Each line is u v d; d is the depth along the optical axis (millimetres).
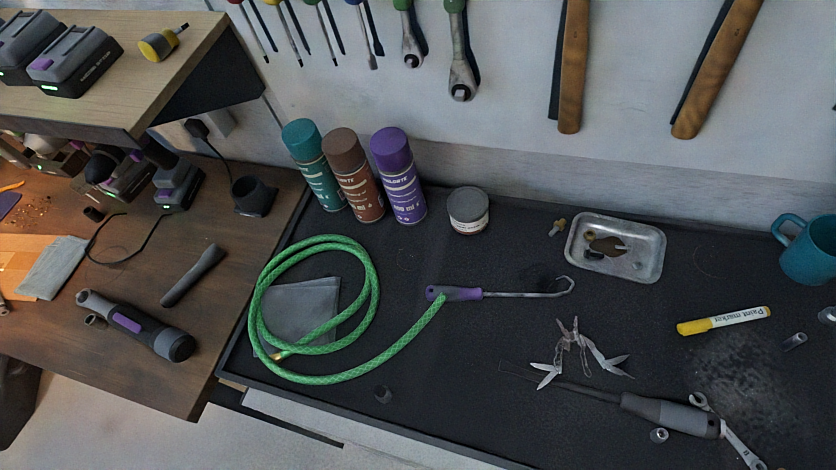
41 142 902
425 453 710
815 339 648
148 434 1700
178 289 902
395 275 826
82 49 649
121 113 618
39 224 1114
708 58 495
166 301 892
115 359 869
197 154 1172
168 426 1703
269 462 1569
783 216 684
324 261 870
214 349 843
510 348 718
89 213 1050
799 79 514
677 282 728
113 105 632
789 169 624
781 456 582
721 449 598
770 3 457
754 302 690
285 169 1066
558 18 536
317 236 888
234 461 1592
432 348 740
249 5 659
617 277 750
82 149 1248
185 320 889
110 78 672
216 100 742
